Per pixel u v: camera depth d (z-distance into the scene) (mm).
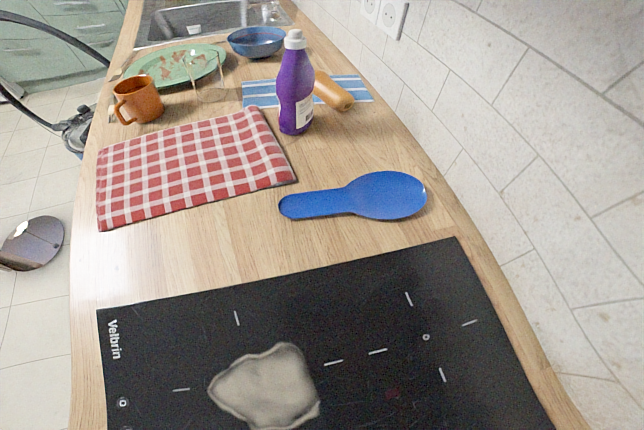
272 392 332
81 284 398
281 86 442
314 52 732
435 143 504
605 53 203
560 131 265
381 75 590
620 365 261
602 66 207
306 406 325
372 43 567
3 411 982
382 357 359
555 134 272
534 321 374
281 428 308
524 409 319
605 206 242
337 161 527
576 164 260
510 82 301
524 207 353
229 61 706
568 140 260
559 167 282
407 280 413
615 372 268
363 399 330
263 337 369
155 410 311
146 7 956
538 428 307
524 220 359
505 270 420
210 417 311
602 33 201
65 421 968
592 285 274
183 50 709
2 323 1147
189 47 713
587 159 247
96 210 462
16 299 1207
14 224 1424
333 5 660
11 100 1190
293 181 500
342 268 421
